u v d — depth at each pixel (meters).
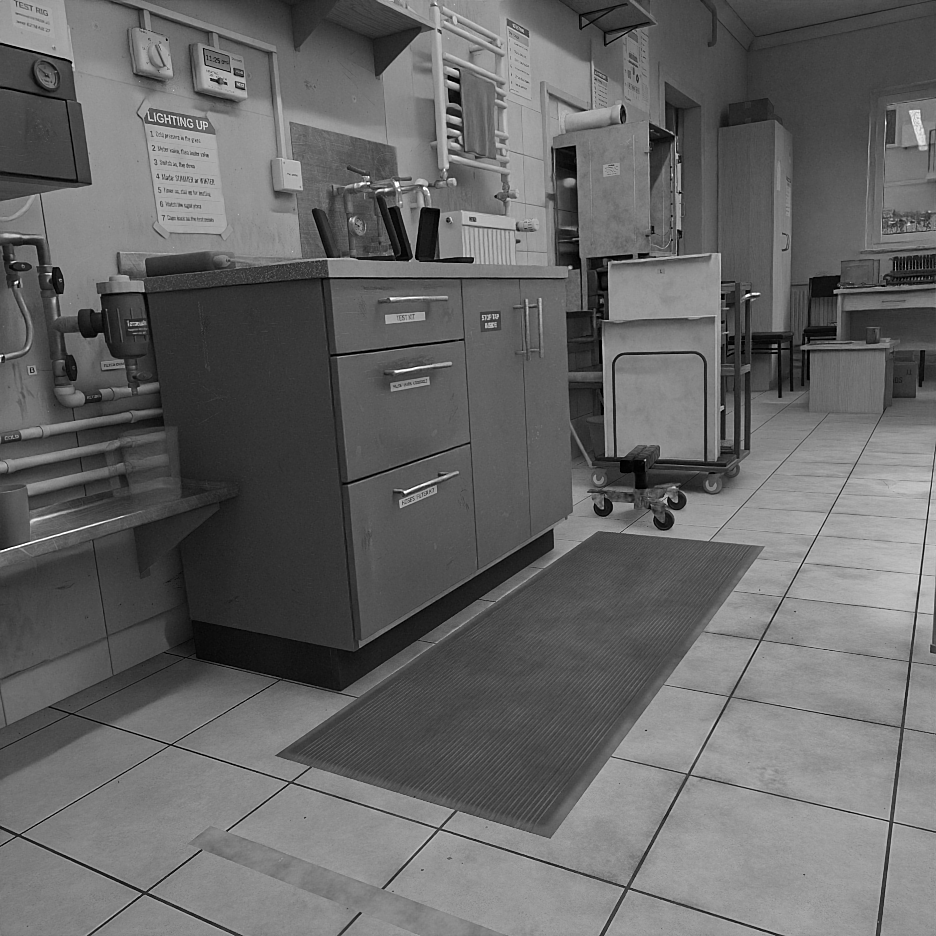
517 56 3.425
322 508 1.653
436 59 2.682
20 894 1.167
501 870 1.159
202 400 1.764
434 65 2.690
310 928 1.070
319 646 1.740
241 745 1.540
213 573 1.855
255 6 2.115
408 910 1.091
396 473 1.751
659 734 1.493
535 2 3.552
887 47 6.500
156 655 1.981
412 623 1.960
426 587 1.876
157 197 1.882
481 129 2.890
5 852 1.263
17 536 1.400
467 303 1.973
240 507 1.770
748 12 6.267
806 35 6.743
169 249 1.920
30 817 1.351
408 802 1.331
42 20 1.312
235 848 1.240
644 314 3.293
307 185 2.312
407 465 1.787
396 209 1.935
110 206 1.781
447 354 1.906
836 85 6.724
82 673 1.810
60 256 1.687
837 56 6.681
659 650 1.836
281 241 2.237
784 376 7.056
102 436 1.791
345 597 1.670
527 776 1.377
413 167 2.758
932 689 1.598
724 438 4.389
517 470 2.246
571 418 4.094
